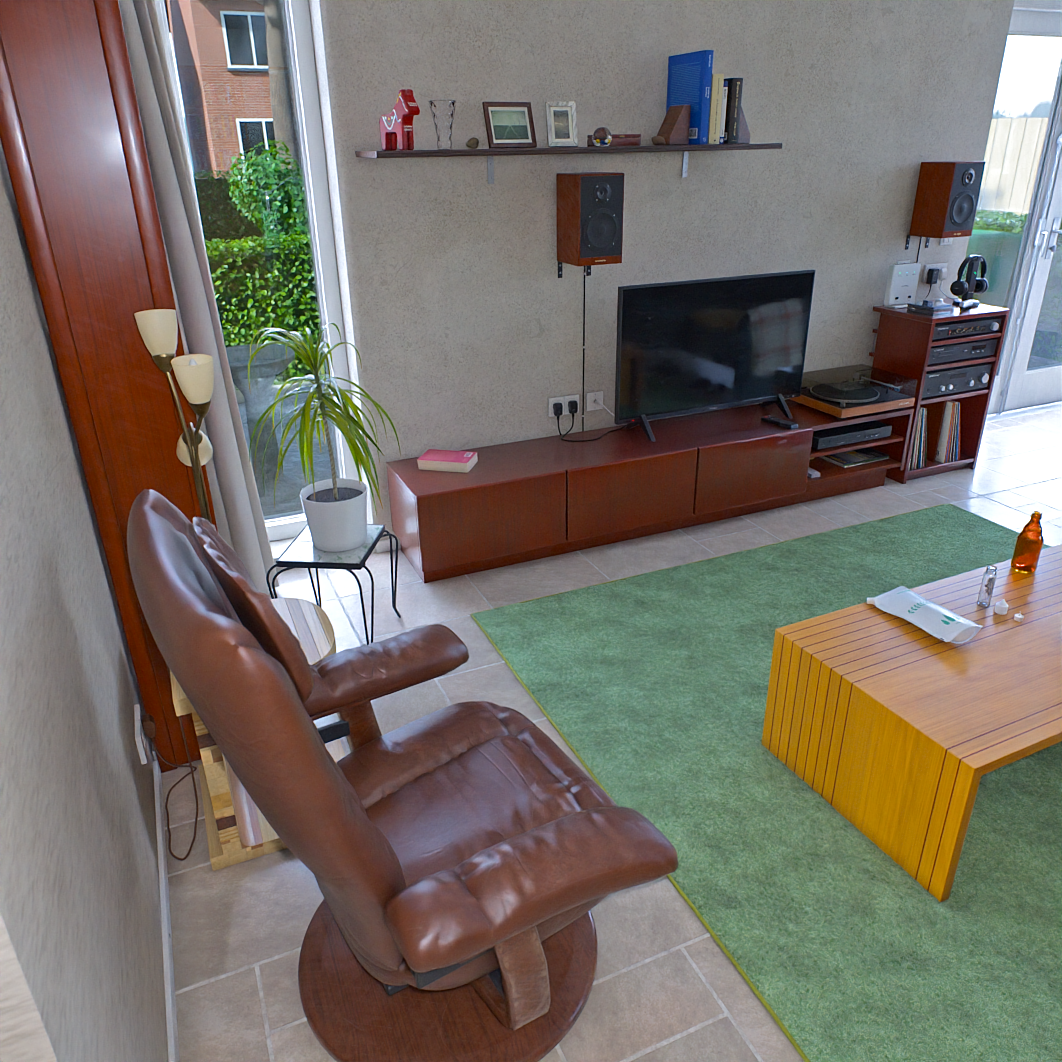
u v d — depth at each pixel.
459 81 2.958
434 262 3.162
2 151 1.716
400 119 2.752
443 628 1.927
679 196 3.469
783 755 2.273
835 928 1.794
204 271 2.695
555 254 3.345
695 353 3.566
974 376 4.045
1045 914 1.819
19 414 1.323
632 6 3.102
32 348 1.592
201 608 1.029
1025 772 2.221
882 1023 1.601
